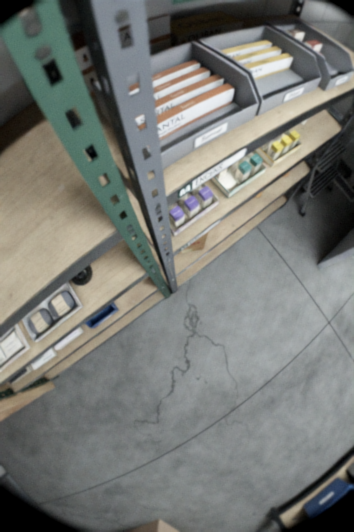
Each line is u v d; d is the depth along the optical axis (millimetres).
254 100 410
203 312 1598
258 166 784
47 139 447
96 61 154
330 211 1770
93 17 103
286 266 1666
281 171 830
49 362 1026
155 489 1271
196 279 1648
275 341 1547
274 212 1761
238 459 1338
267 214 1628
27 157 437
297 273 1654
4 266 382
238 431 1397
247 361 1519
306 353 1521
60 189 416
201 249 1151
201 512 1204
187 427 1411
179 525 1161
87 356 1523
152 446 1372
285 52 470
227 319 1586
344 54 455
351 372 1469
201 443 1378
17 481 1200
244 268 1664
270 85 480
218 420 1421
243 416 1425
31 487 1199
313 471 1267
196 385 1484
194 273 1536
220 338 1557
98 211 405
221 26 469
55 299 695
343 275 1648
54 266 383
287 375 1488
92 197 411
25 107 486
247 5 542
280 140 791
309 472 1268
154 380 1492
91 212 404
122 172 422
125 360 1522
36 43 93
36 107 476
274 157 811
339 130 895
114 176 272
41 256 387
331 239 1714
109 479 1285
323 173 1593
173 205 794
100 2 92
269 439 1372
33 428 1366
